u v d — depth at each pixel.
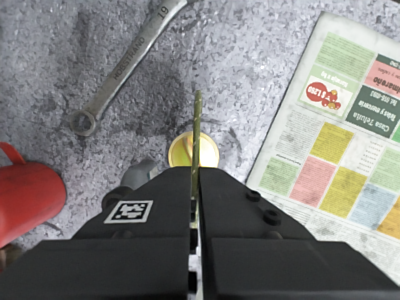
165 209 0.062
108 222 0.054
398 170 0.205
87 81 0.197
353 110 0.196
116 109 0.201
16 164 0.193
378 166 0.206
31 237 0.228
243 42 0.189
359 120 0.198
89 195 0.218
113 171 0.213
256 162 0.206
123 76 0.189
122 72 0.188
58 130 0.206
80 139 0.207
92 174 0.214
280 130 0.200
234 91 0.197
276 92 0.196
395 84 0.191
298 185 0.210
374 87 0.192
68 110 0.202
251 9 0.184
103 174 0.213
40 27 0.189
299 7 0.183
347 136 0.201
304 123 0.200
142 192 0.074
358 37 0.184
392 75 0.190
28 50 0.193
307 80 0.191
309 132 0.201
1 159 0.212
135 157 0.210
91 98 0.200
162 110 0.201
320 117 0.198
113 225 0.053
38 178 0.188
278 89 0.196
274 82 0.194
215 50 0.190
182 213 0.060
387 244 0.220
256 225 0.056
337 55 0.188
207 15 0.185
